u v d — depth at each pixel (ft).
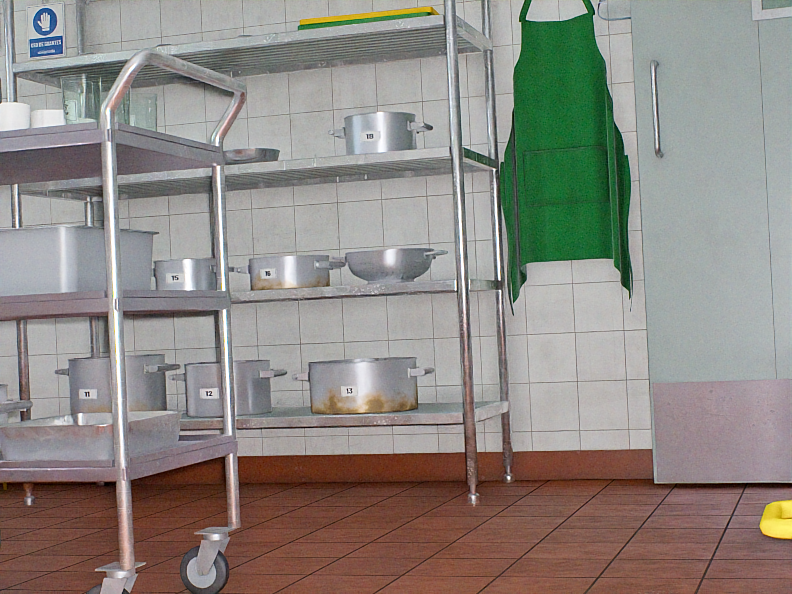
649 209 13.201
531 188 14.093
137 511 13.250
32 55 15.949
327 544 10.791
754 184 12.882
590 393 14.075
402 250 13.293
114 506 13.702
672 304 13.133
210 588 8.883
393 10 13.259
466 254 12.806
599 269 14.047
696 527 10.752
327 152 14.907
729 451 12.958
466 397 12.773
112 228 7.607
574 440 14.123
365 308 14.782
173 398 15.446
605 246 13.910
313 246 14.955
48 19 15.888
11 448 8.104
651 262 13.196
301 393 14.997
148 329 15.536
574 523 11.253
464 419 12.796
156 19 15.505
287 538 11.181
